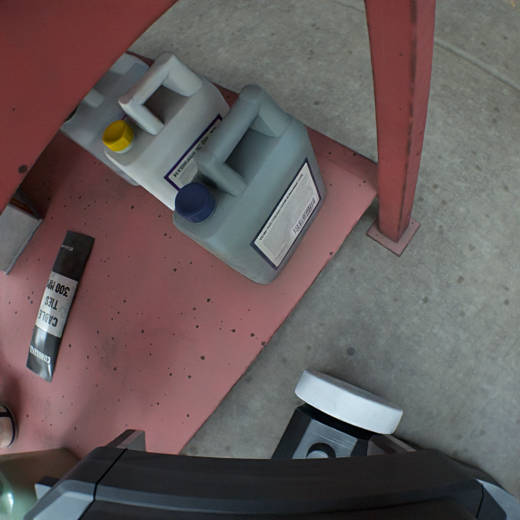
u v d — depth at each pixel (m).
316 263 0.666
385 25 0.284
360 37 0.983
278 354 0.849
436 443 0.709
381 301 0.813
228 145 0.438
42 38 0.159
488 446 0.671
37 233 0.874
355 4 1.020
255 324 0.671
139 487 0.072
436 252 0.801
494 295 0.743
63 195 0.875
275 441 0.806
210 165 0.433
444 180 0.829
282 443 0.626
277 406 0.823
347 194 0.678
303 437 0.593
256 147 0.488
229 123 0.437
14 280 0.866
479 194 0.798
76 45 0.178
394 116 0.413
